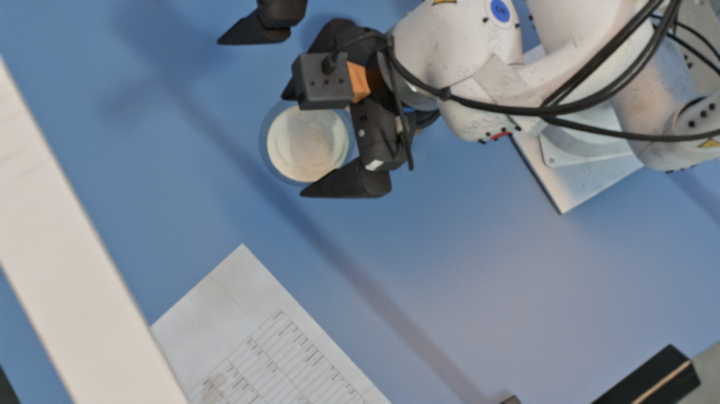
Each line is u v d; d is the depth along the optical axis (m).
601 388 1.345
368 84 0.996
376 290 1.368
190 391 1.346
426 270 1.372
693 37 2.284
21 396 1.346
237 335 1.358
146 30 1.430
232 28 1.181
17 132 0.453
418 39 0.933
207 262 1.375
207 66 1.421
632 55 0.884
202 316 1.363
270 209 1.387
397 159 1.019
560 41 0.891
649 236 1.378
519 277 1.370
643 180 1.391
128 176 1.395
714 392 2.152
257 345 1.356
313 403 1.343
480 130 0.919
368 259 1.375
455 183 1.392
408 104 0.974
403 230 1.381
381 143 1.003
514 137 1.389
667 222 1.381
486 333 1.357
